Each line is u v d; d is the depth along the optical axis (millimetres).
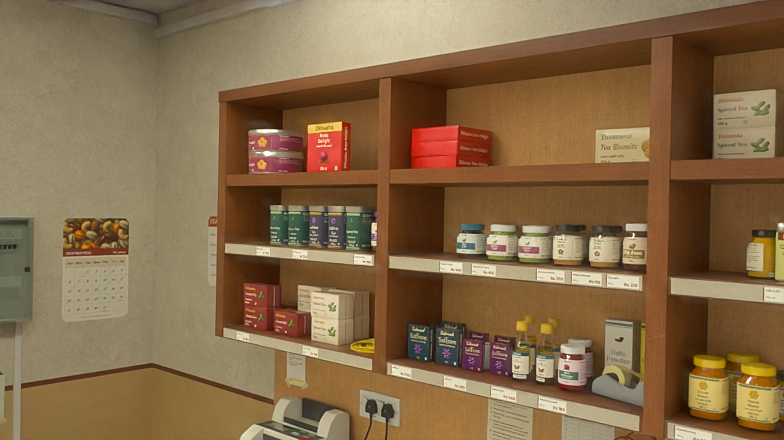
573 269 1630
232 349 2954
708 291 1430
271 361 2782
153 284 3375
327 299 2263
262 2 2797
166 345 3297
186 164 3196
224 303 2546
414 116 2087
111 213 3215
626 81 1815
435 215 2170
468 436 2135
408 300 2084
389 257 2010
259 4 2810
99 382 3189
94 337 3168
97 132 3159
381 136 2031
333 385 2528
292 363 2675
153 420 3368
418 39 2295
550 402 1665
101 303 3187
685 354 1572
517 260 1876
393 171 2002
